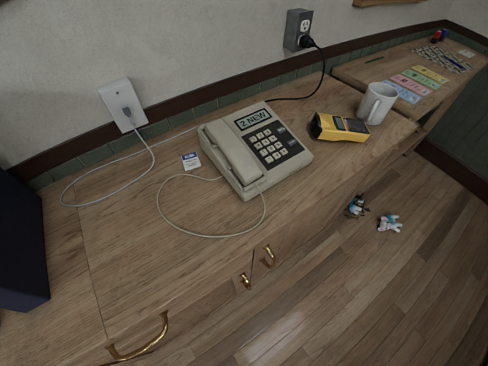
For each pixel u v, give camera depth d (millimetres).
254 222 397
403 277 1105
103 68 382
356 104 628
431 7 911
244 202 424
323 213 743
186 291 329
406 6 790
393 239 1247
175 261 355
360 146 514
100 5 309
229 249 366
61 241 377
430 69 796
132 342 449
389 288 1075
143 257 359
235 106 631
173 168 485
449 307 981
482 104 1149
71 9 288
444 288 1045
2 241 269
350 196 842
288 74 690
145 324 391
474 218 1296
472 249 1165
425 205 1383
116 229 393
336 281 1117
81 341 276
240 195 415
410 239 1240
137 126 481
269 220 398
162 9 369
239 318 1024
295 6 523
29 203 385
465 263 1117
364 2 600
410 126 561
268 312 1038
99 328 289
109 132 472
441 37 1019
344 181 450
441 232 1253
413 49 930
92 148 473
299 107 621
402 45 959
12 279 253
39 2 253
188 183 457
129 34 368
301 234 787
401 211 1364
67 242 376
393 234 1267
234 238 378
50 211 419
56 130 403
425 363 835
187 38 435
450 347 859
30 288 279
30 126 366
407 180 1522
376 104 492
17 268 274
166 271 344
